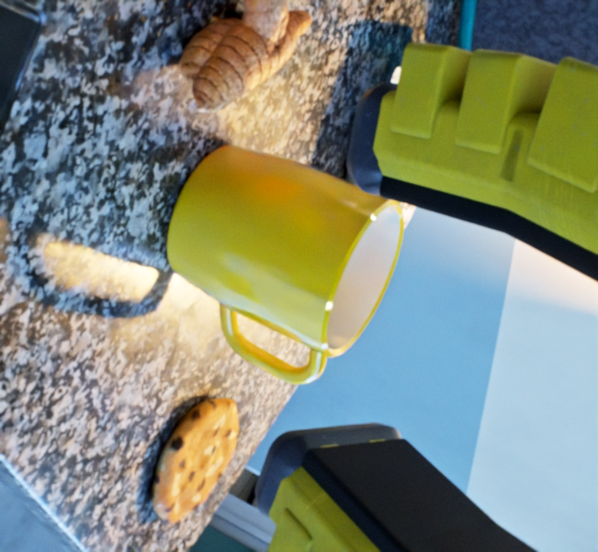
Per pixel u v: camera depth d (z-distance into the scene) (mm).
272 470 126
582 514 1474
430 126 105
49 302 378
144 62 370
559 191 91
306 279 405
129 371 463
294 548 122
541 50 629
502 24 632
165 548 602
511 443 1413
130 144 385
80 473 459
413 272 1190
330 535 117
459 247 1093
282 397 689
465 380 1337
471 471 1576
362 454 127
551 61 631
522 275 1068
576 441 1299
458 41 674
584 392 1188
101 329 424
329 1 496
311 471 123
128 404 476
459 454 1548
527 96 97
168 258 447
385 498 118
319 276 403
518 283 1084
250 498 3528
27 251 352
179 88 401
